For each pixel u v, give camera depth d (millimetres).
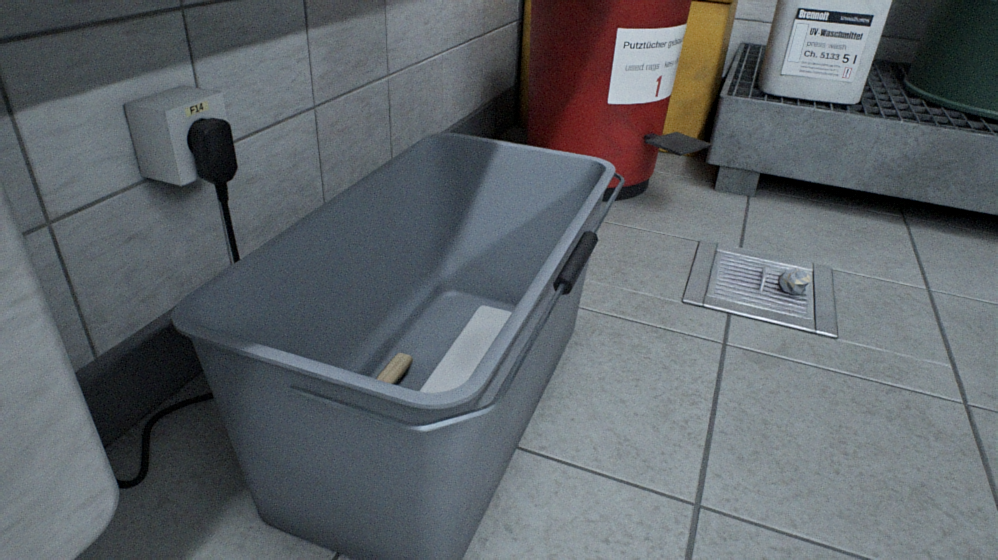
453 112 1320
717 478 689
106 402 672
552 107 1218
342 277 702
